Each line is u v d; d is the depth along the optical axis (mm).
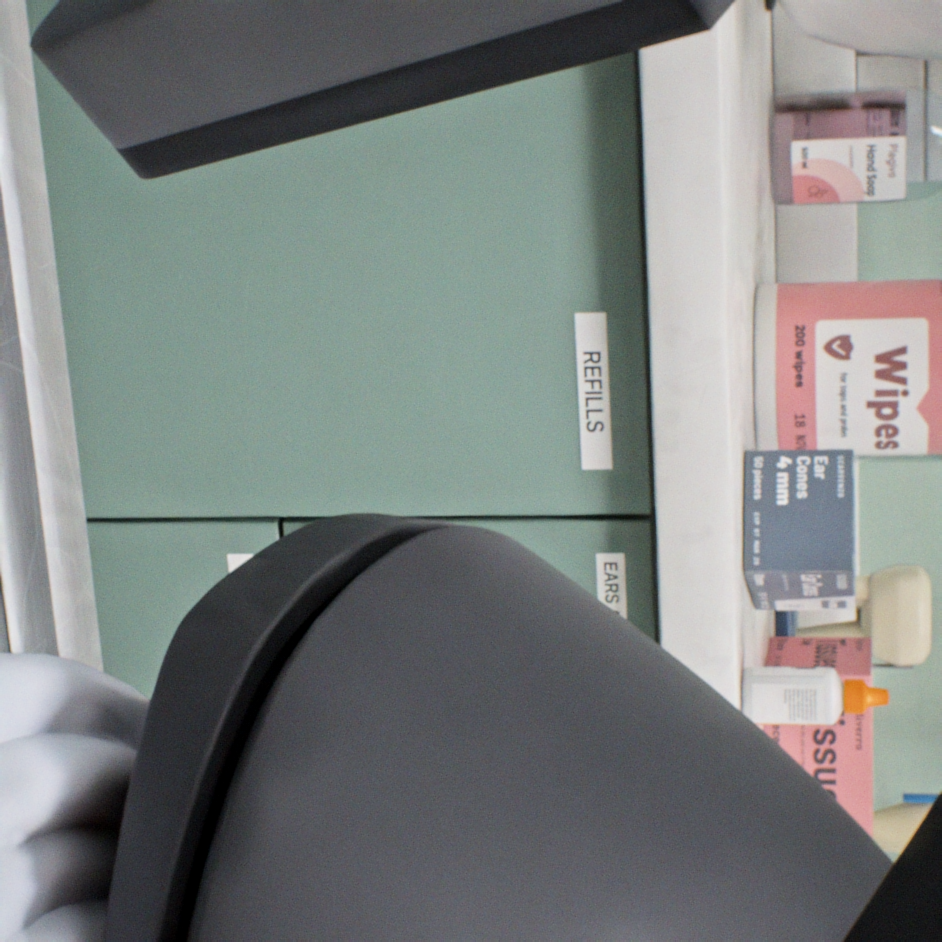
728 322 1182
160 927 134
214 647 147
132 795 140
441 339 1232
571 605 165
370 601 151
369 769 142
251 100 81
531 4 67
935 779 1877
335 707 144
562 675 156
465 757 146
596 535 1249
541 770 149
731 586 1222
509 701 151
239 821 136
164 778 140
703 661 1237
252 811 137
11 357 268
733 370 1222
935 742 1867
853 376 1399
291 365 1255
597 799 150
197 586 1310
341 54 75
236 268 1244
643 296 1202
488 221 1206
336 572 156
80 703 149
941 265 1744
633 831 150
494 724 149
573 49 67
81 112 1235
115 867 137
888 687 1860
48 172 1250
